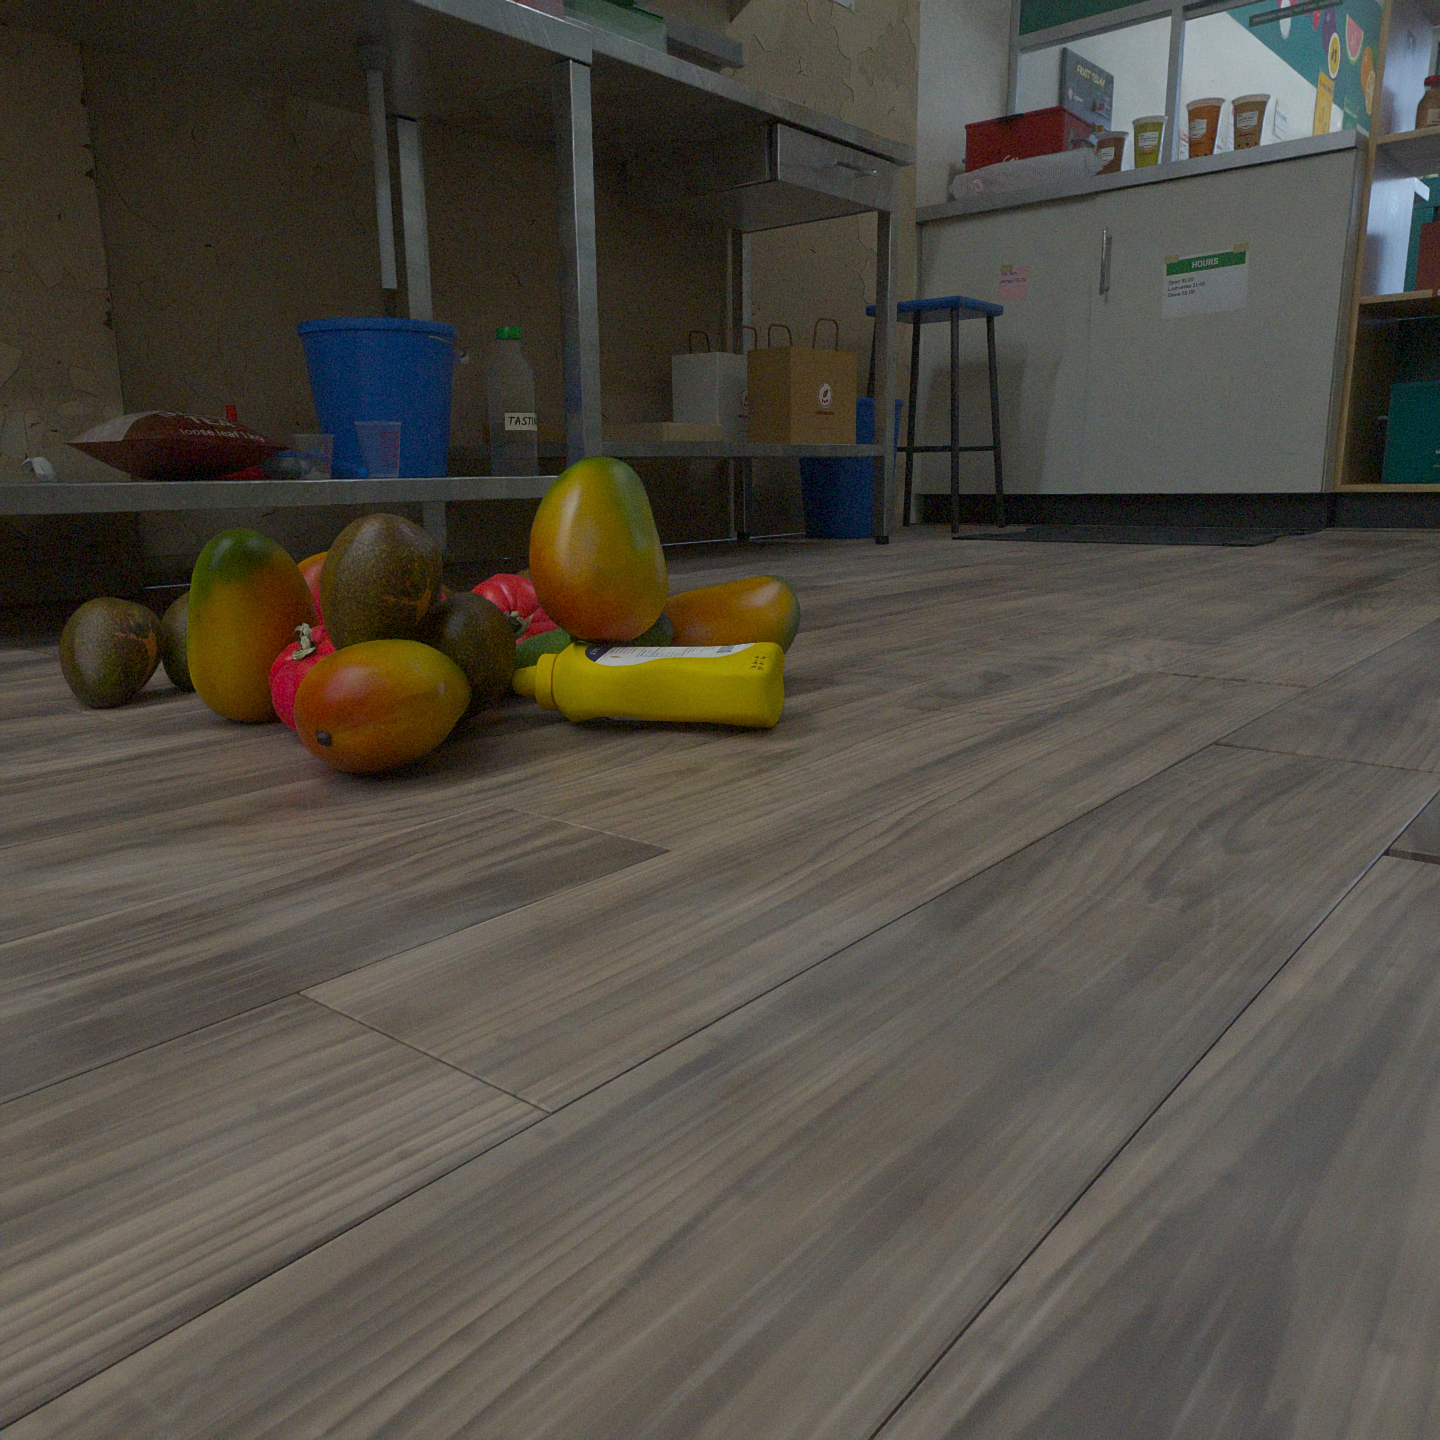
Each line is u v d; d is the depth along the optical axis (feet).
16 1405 0.771
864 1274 0.876
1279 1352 0.798
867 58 10.705
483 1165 1.019
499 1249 0.910
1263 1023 1.258
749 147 7.591
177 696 3.211
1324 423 9.693
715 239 9.445
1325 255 9.504
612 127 7.490
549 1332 0.823
